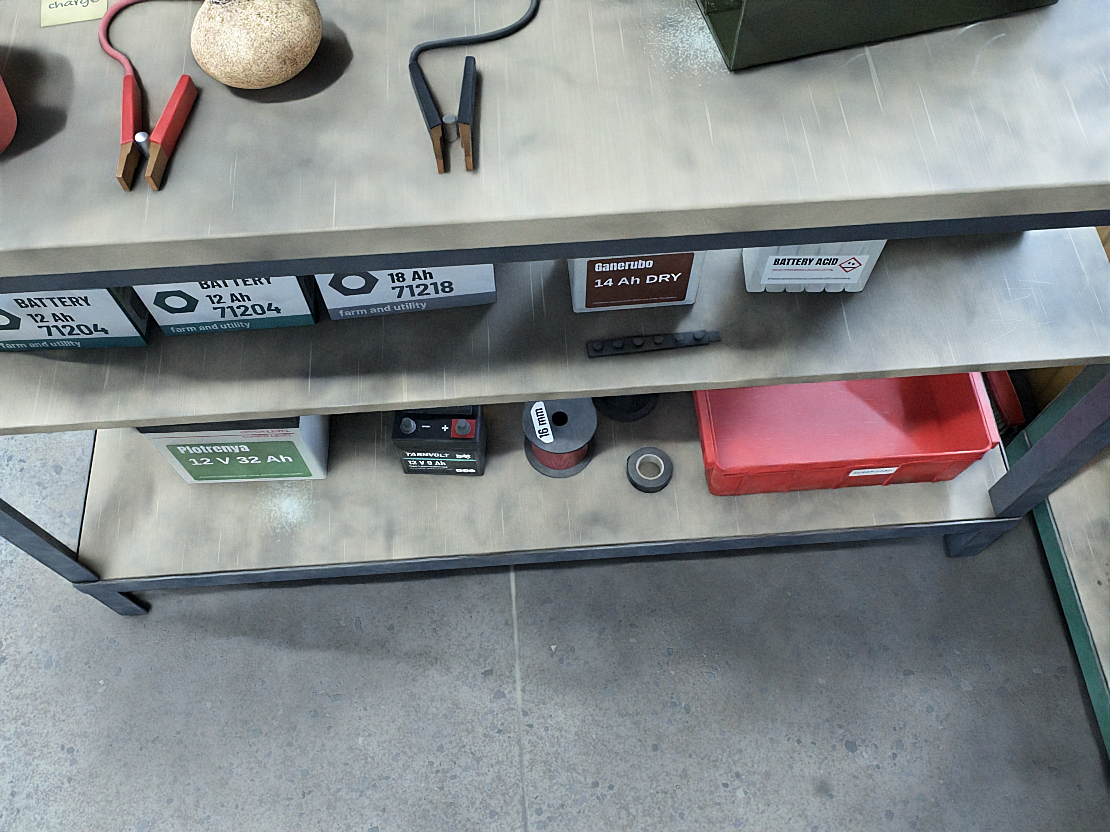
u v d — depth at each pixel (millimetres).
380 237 649
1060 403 1298
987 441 1253
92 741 1361
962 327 1048
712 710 1375
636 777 1336
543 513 1327
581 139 671
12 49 712
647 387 1021
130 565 1297
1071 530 1323
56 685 1395
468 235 654
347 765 1345
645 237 670
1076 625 1284
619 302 1046
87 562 1299
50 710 1380
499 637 1423
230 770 1343
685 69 699
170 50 711
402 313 1060
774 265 1021
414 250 665
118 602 1381
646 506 1331
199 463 1289
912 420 1381
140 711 1379
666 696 1384
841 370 1026
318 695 1387
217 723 1371
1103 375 1197
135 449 1373
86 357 1038
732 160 662
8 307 968
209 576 1291
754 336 1045
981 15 709
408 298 1037
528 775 1338
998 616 1433
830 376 1028
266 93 691
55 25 722
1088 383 1230
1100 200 669
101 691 1391
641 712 1374
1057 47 707
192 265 663
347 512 1329
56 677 1400
